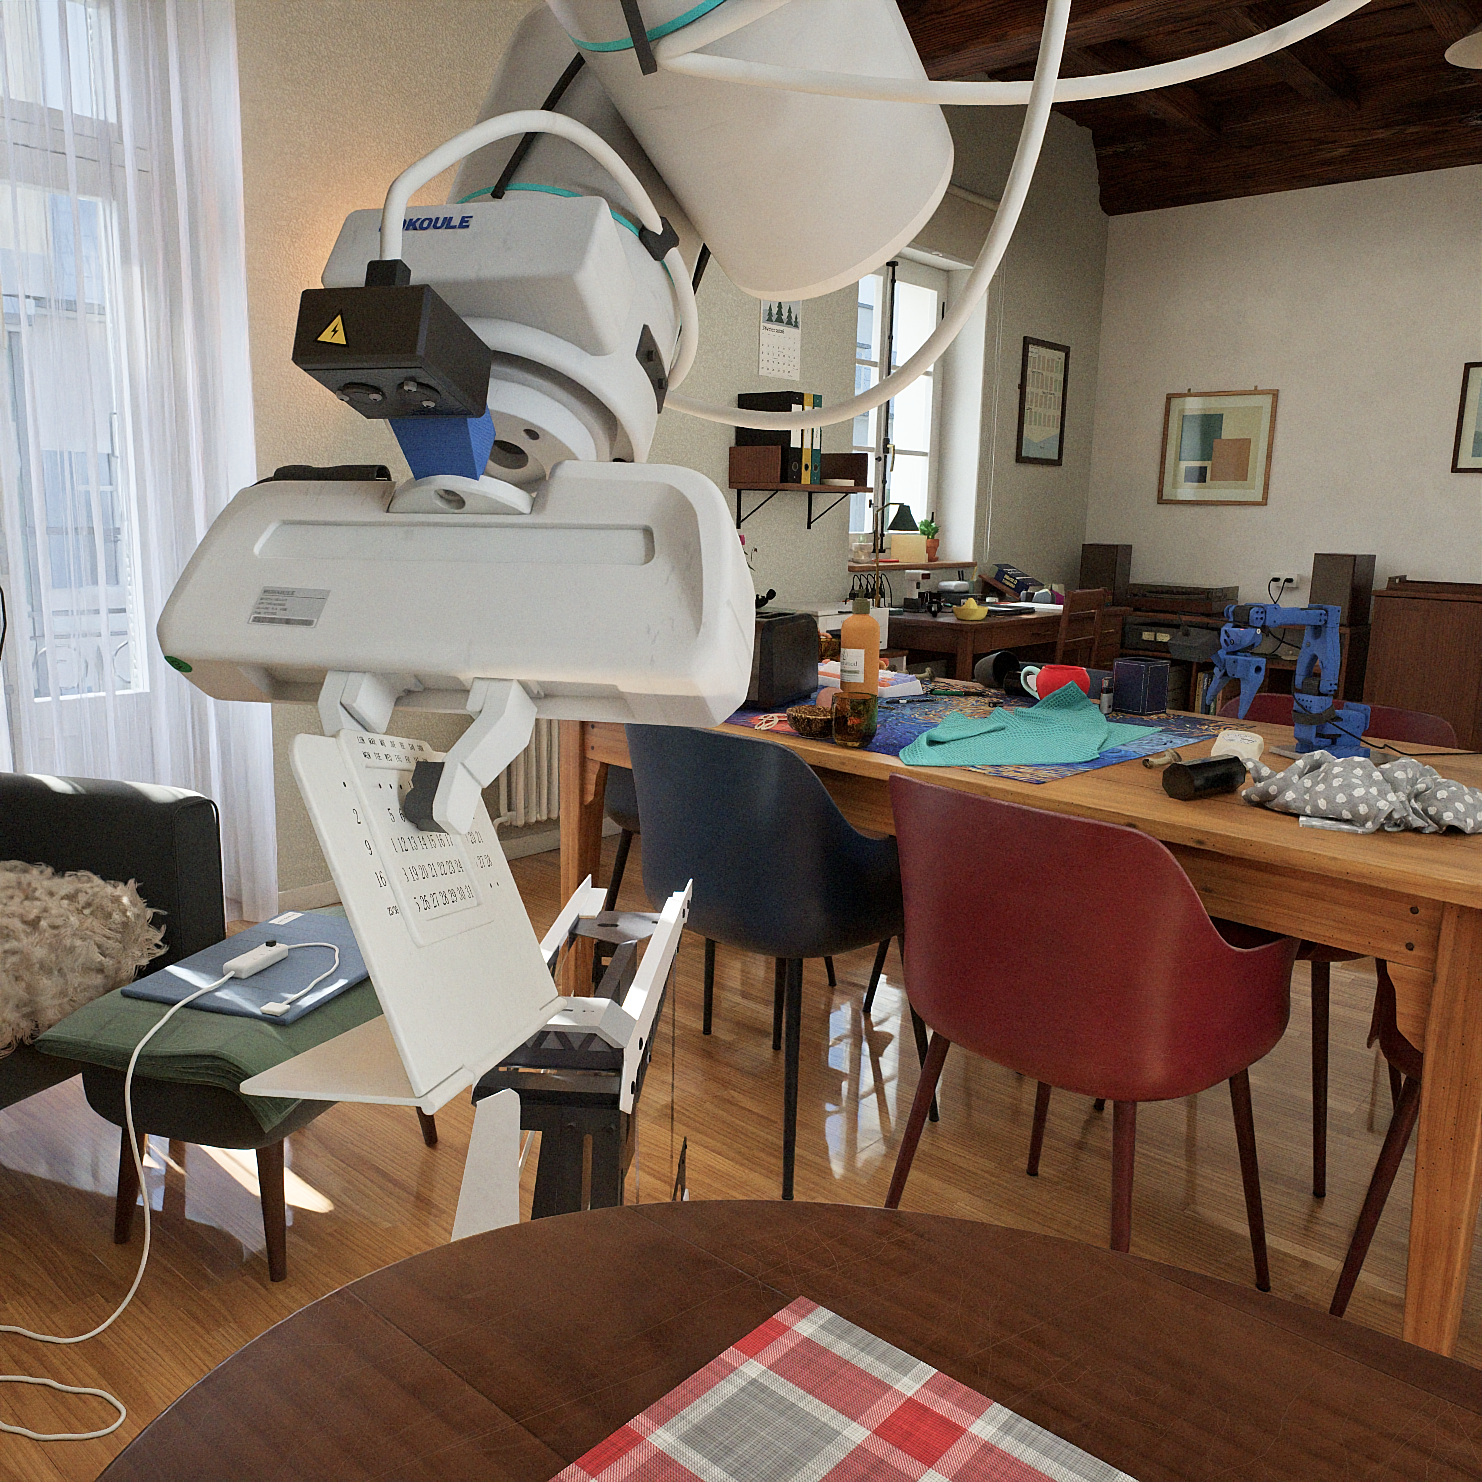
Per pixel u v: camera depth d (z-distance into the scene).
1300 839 1.555
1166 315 6.359
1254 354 6.099
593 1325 0.608
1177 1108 2.452
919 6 4.210
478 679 0.386
